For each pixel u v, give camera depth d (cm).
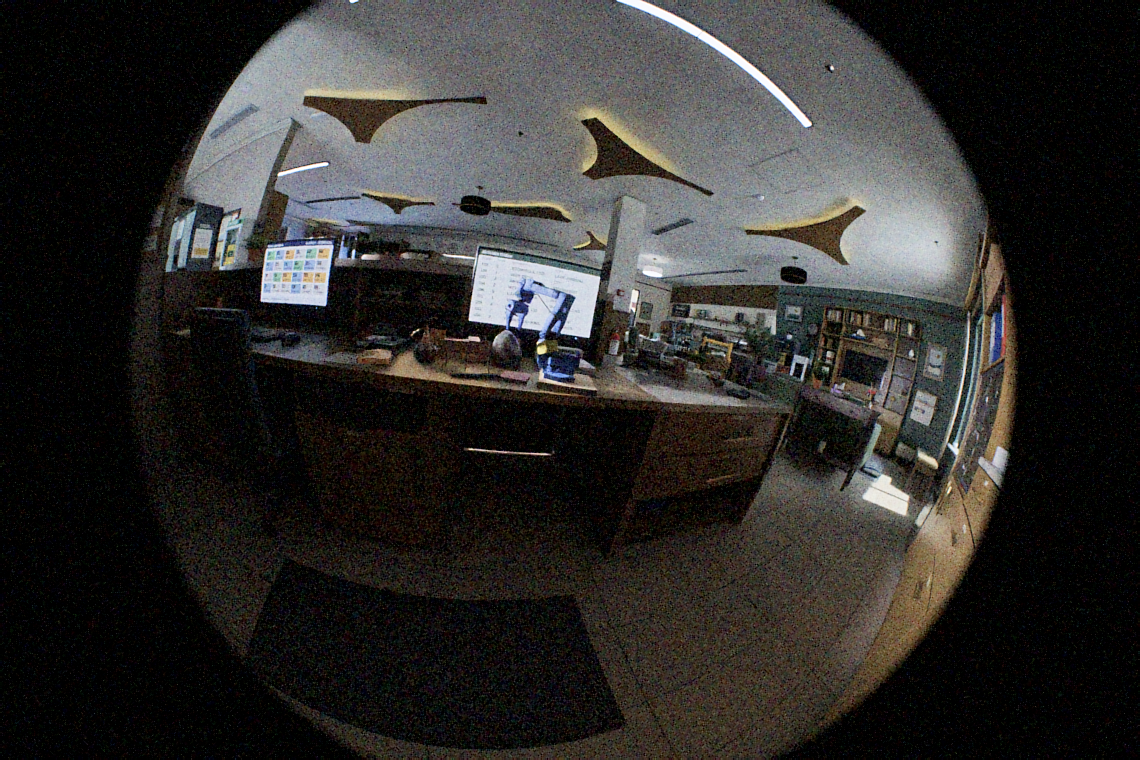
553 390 68.0
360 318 94.9
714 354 375.9
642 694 31.9
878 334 247.9
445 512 80.2
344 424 52.1
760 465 105.4
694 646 47.6
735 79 79.7
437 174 300.3
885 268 180.4
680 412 80.2
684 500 121.2
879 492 118.2
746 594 66.6
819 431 194.3
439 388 57.8
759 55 49.0
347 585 45.0
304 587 33.0
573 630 56.4
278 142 79.5
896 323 204.9
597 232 527.1
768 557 85.7
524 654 45.0
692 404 78.3
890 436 192.7
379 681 19.1
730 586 72.9
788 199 192.8
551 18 60.2
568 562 87.5
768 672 26.6
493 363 84.3
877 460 189.3
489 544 88.9
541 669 40.5
